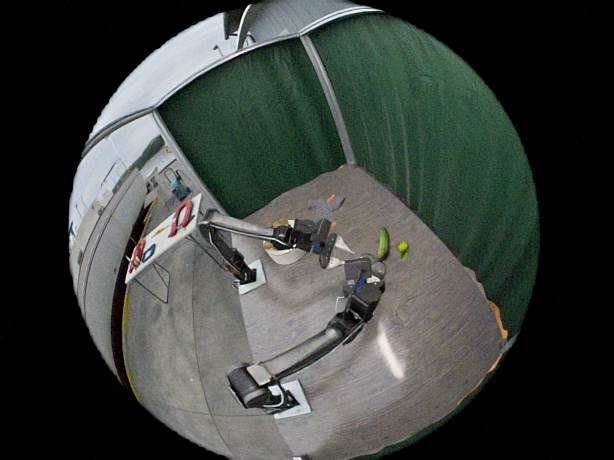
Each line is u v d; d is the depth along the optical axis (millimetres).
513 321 258
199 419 984
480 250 503
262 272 972
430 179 658
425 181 696
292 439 398
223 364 1445
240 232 645
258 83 815
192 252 2704
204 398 1198
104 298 1902
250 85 811
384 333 612
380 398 449
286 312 805
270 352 704
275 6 633
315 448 342
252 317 839
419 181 753
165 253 3055
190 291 2196
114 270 2600
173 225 1763
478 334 417
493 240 418
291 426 452
